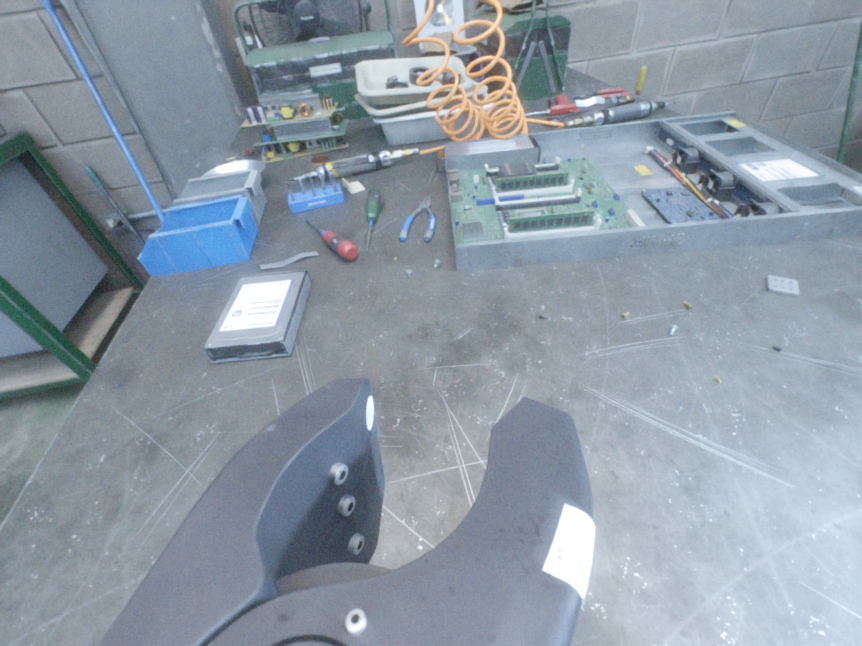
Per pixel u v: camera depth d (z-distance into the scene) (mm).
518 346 474
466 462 373
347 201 816
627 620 276
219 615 67
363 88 951
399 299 563
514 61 1119
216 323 566
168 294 633
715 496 329
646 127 870
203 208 712
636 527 318
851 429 358
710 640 264
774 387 397
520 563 72
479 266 593
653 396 404
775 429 365
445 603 66
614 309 503
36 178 1605
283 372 482
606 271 561
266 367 491
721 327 462
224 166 934
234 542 78
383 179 880
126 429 443
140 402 471
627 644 266
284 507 95
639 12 1586
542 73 1151
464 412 414
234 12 1075
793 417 372
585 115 1052
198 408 455
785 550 296
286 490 96
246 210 682
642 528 317
